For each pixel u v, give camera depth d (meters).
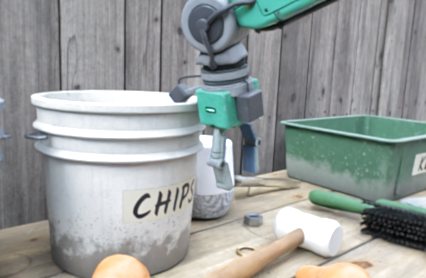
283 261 0.639
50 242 0.610
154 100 0.733
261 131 1.220
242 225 0.777
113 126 0.510
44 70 0.786
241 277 0.539
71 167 0.532
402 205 0.763
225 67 0.518
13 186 0.782
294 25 1.247
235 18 0.483
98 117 0.507
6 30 0.734
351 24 1.447
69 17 0.801
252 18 0.475
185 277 0.579
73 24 0.808
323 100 1.405
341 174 0.995
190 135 0.577
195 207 0.775
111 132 0.509
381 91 1.638
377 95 1.647
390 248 0.702
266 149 1.248
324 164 1.029
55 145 0.536
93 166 0.523
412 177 0.987
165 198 0.562
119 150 0.517
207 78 0.530
